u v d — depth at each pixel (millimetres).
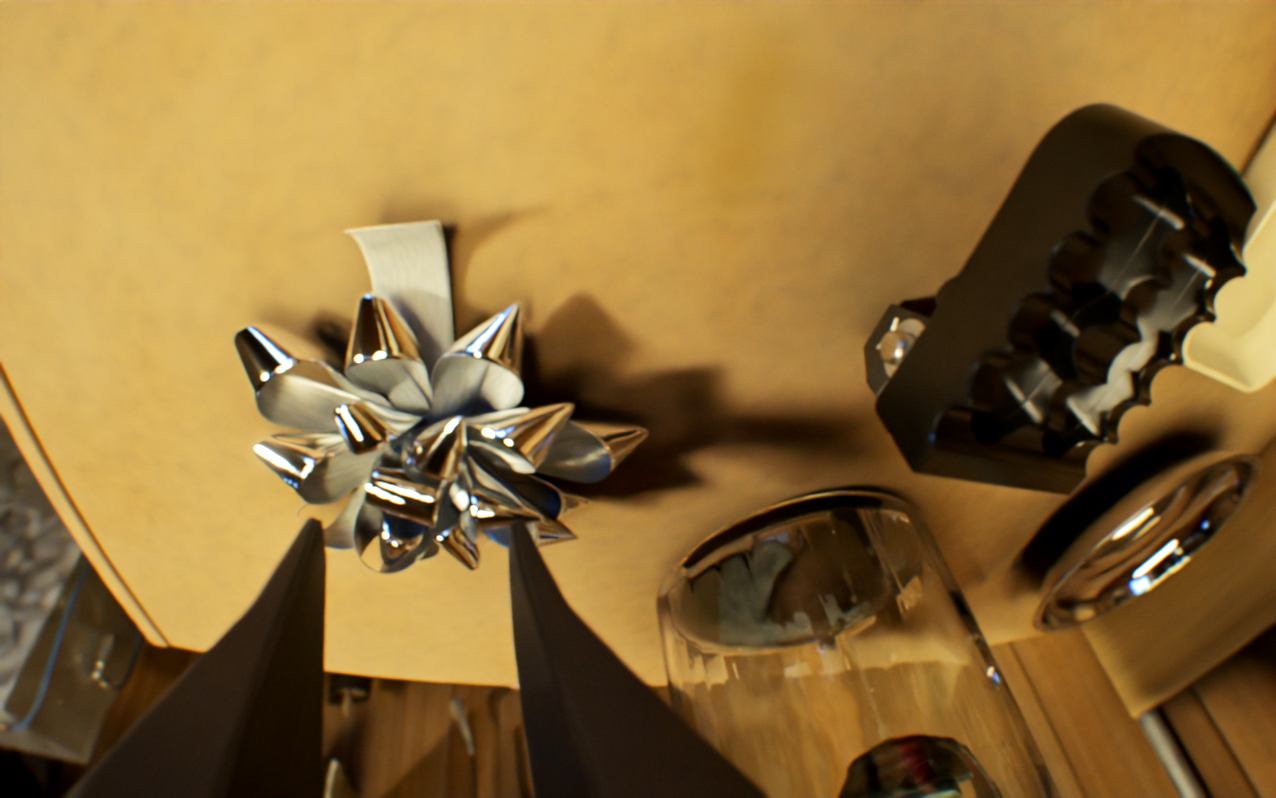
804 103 120
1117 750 344
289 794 69
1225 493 243
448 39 102
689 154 124
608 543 206
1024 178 90
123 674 738
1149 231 86
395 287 131
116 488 159
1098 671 384
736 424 177
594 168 123
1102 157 75
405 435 138
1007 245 92
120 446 148
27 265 108
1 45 77
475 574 208
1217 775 262
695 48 110
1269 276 171
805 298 152
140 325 125
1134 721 338
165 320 126
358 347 124
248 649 70
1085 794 359
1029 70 119
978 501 230
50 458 147
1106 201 77
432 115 110
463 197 122
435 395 143
